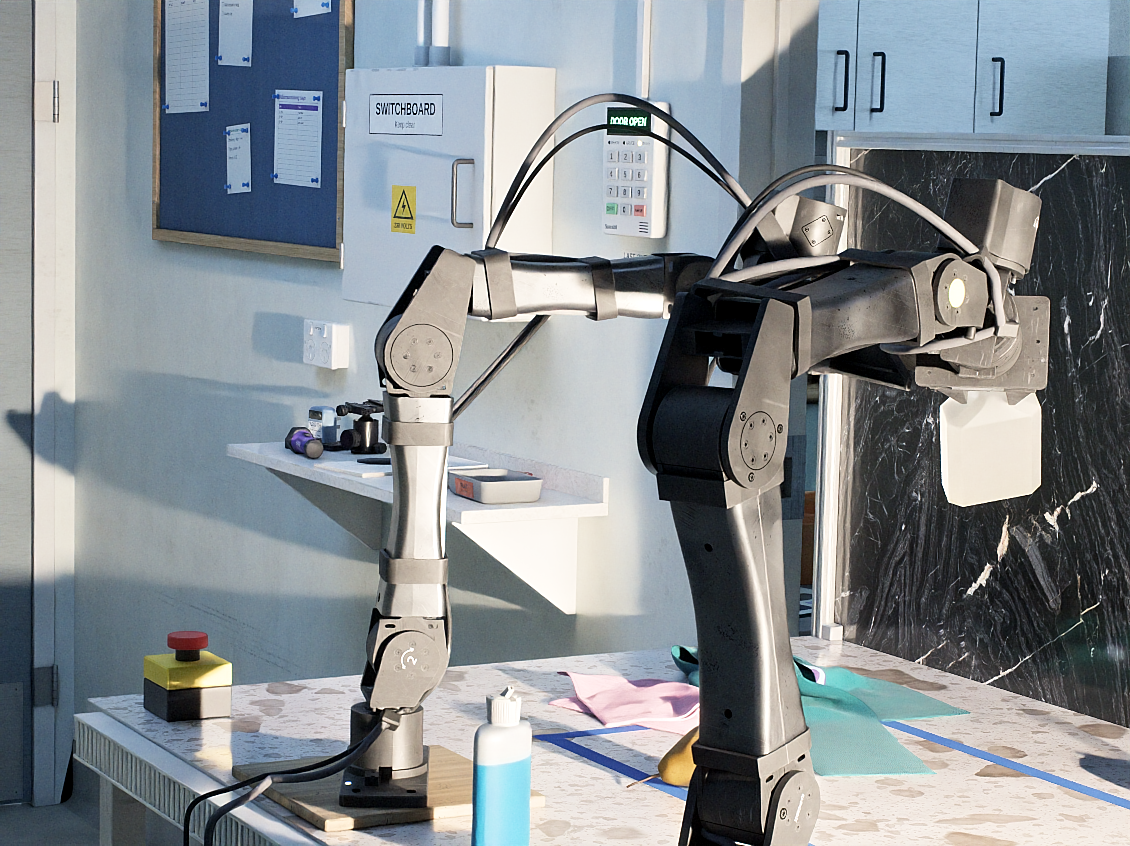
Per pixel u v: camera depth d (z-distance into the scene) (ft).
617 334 11.796
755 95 10.864
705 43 11.095
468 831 7.172
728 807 5.873
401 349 7.319
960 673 9.413
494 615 12.891
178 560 16.450
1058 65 20.663
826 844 7.123
